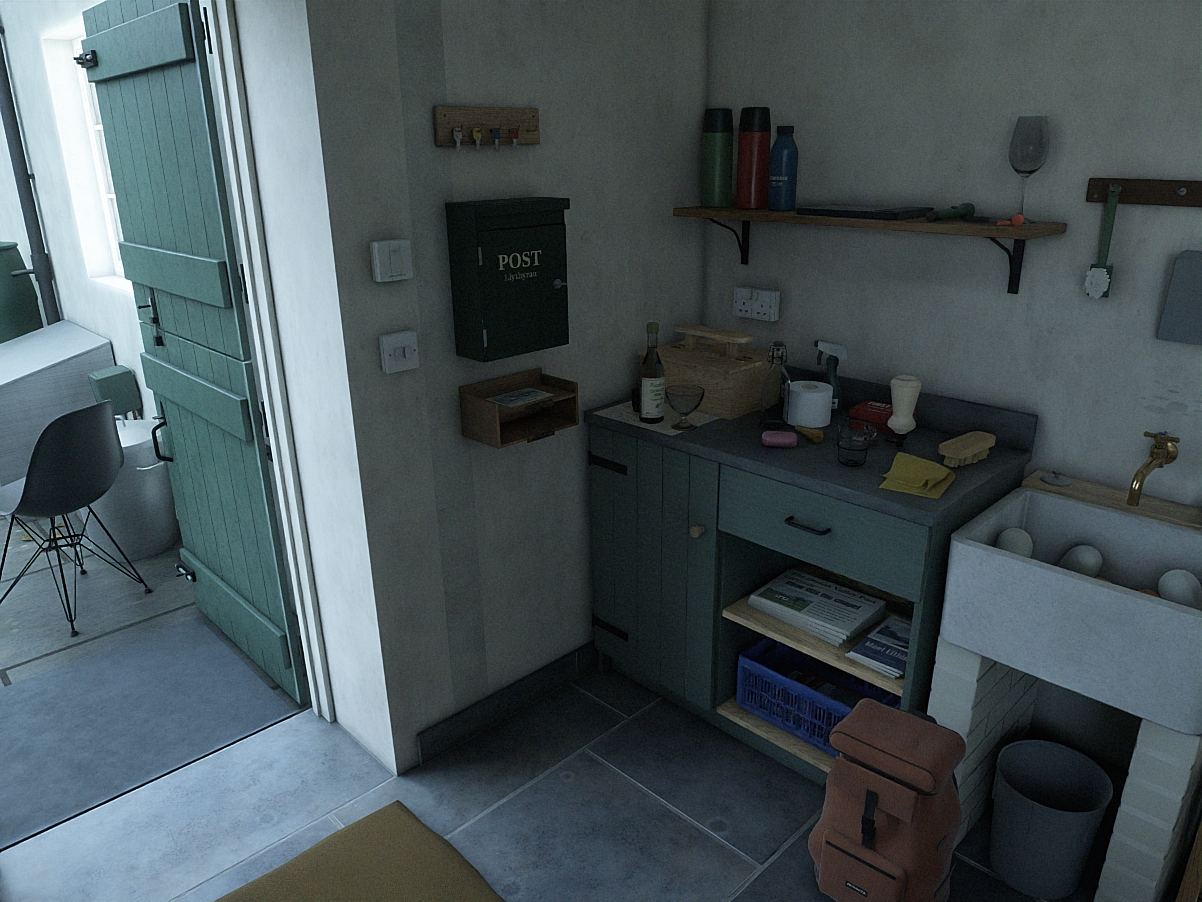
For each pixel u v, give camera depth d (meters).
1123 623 1.550
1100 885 1.730
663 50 2.354
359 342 1.917
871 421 2.229
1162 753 1.577
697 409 2.416
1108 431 1.964
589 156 2.259
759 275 2.553
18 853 2.040
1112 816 2.112
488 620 2.404
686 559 2.306
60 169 3.925
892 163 2.173
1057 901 1.876
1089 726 2.170
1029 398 2.076
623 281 2.460
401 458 2.071
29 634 2.994
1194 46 1.662
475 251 1.949
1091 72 1.804
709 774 2.294
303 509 2.296
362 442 1.984
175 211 2.299
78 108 3.822
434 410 2.105
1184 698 1.505
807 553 2.007
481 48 1.954
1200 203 1.713
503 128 2.030
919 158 2.120
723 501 2.156
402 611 2.183
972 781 1.983
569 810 2.176
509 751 2.393
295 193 1.879
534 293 2.085
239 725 2.503
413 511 2.133
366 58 1.769
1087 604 1.589
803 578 2.354
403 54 1.824
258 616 2.596
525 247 2.032
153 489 3.513
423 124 1.898
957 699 1.867
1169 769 1.574
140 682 2.710
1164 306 1.777
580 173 2.251
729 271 2.628
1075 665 1.636
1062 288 1.959
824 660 2.082
